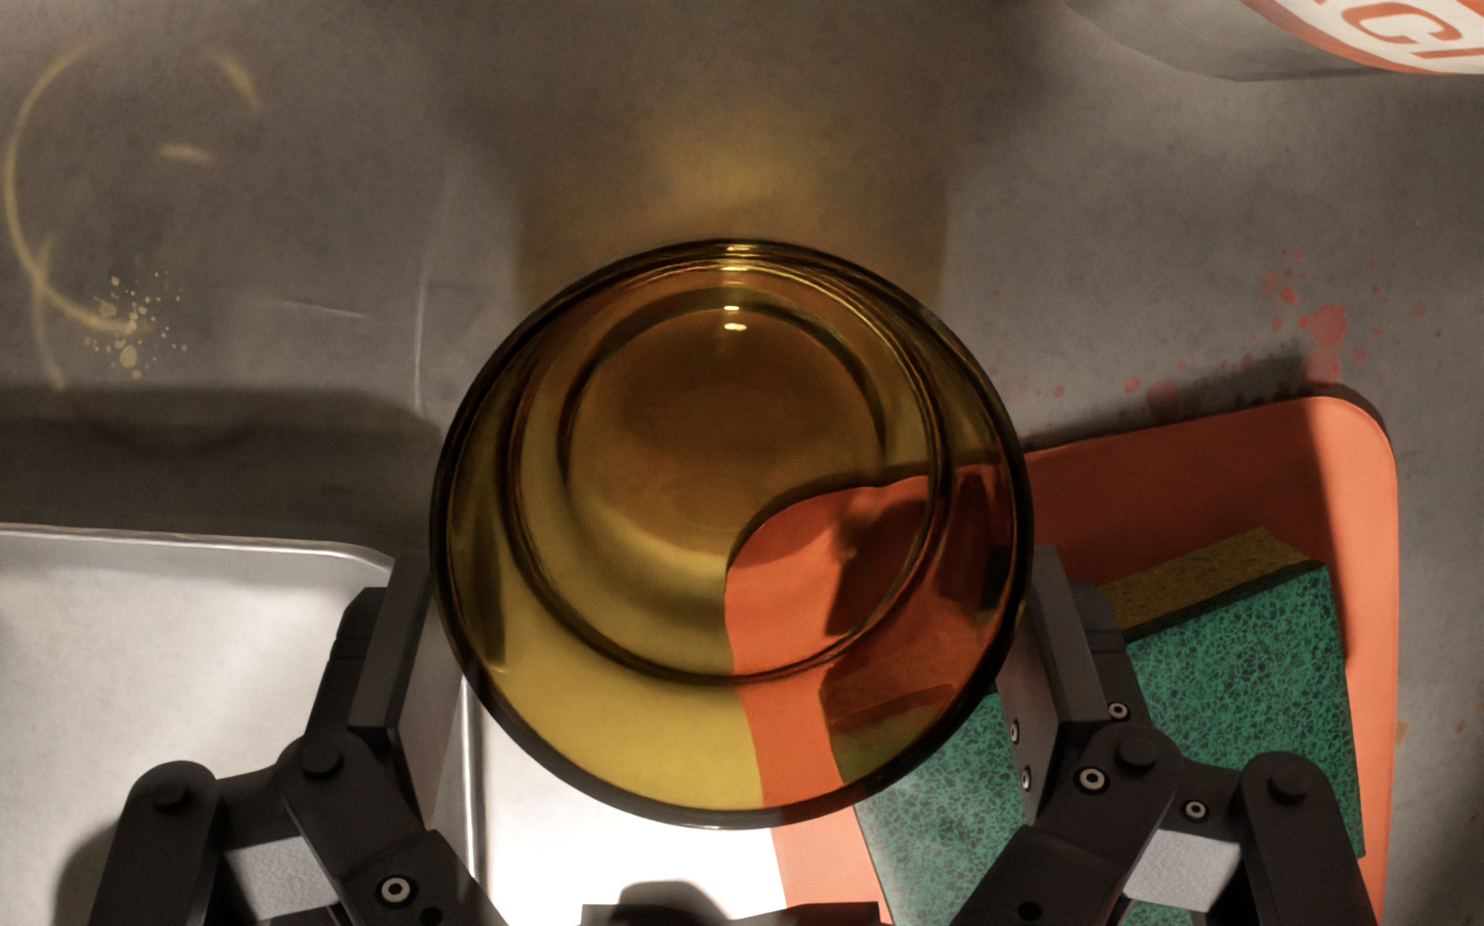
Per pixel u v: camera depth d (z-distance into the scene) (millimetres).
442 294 231
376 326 232
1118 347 240
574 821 261
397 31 218
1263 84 227
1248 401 244
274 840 135
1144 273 237
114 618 241
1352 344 242
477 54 220
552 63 221
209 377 233
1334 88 228
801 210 231
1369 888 276
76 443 235
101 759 249
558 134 225
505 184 227
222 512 240
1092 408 243
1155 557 249
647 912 126
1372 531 251
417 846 124
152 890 122
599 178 227
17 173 220
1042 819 133
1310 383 244
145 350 231
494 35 219
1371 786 268
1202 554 244
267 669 245
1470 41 124
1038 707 157
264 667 245
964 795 225
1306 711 225
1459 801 274
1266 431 243
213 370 233
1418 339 243
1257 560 232
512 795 259
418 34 218
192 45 216
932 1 221
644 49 222
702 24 221
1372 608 255
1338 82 228
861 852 263
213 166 222
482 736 255
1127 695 155
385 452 239
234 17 215
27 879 257
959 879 229
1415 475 251
